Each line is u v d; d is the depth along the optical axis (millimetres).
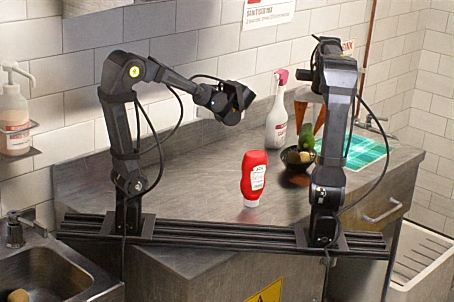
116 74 1498
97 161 1926
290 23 2454
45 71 1727
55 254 1728
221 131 2311
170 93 2098
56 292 1754
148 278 1674
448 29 3230
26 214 1803
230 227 1751
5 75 1644
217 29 2168
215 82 2243
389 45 3077
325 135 1619
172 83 1606
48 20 1686
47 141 1802
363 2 2788
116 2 1555
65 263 1705
